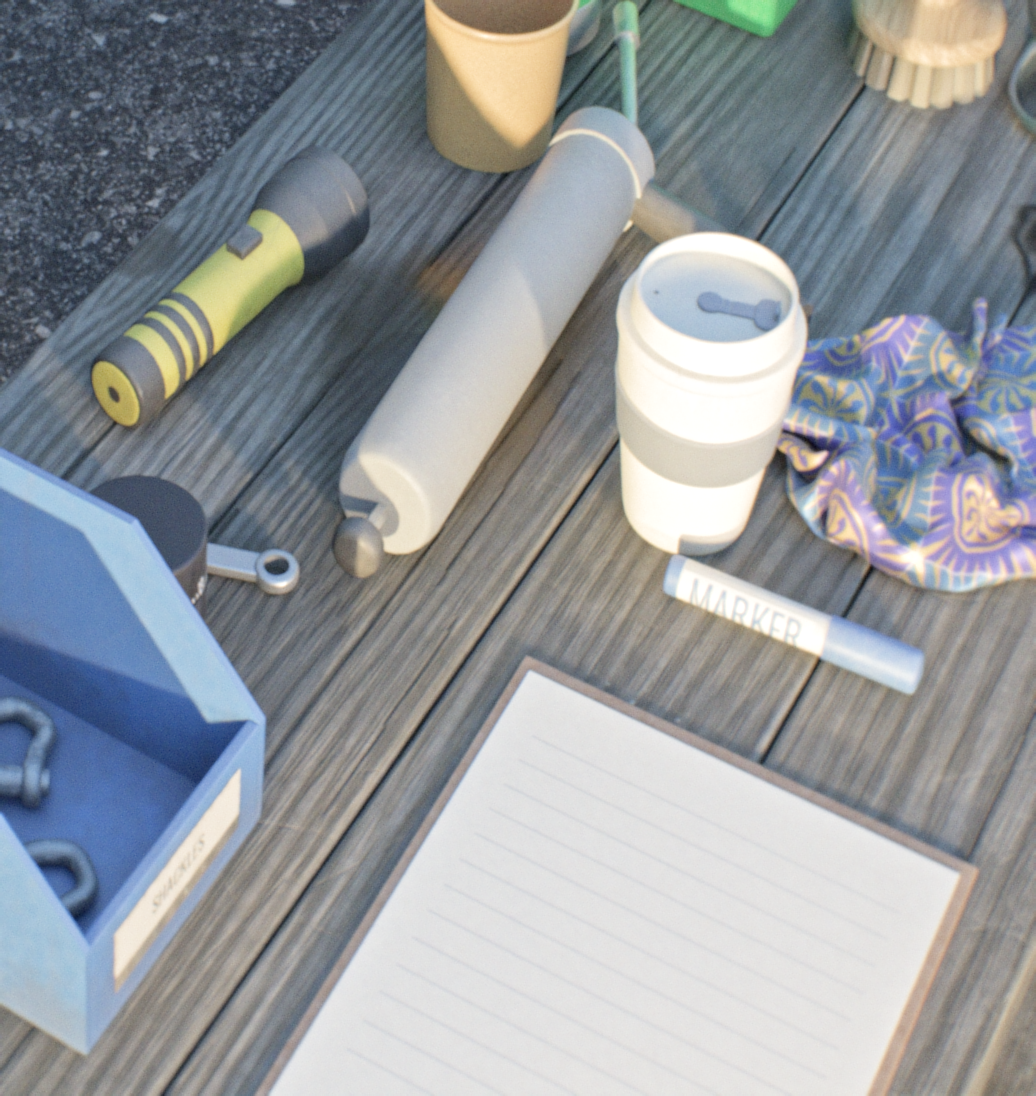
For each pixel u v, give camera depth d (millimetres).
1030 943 1232
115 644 1251
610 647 1347
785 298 1354
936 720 1324
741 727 1314
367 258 1548
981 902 1247
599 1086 1159
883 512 1405
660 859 1248
